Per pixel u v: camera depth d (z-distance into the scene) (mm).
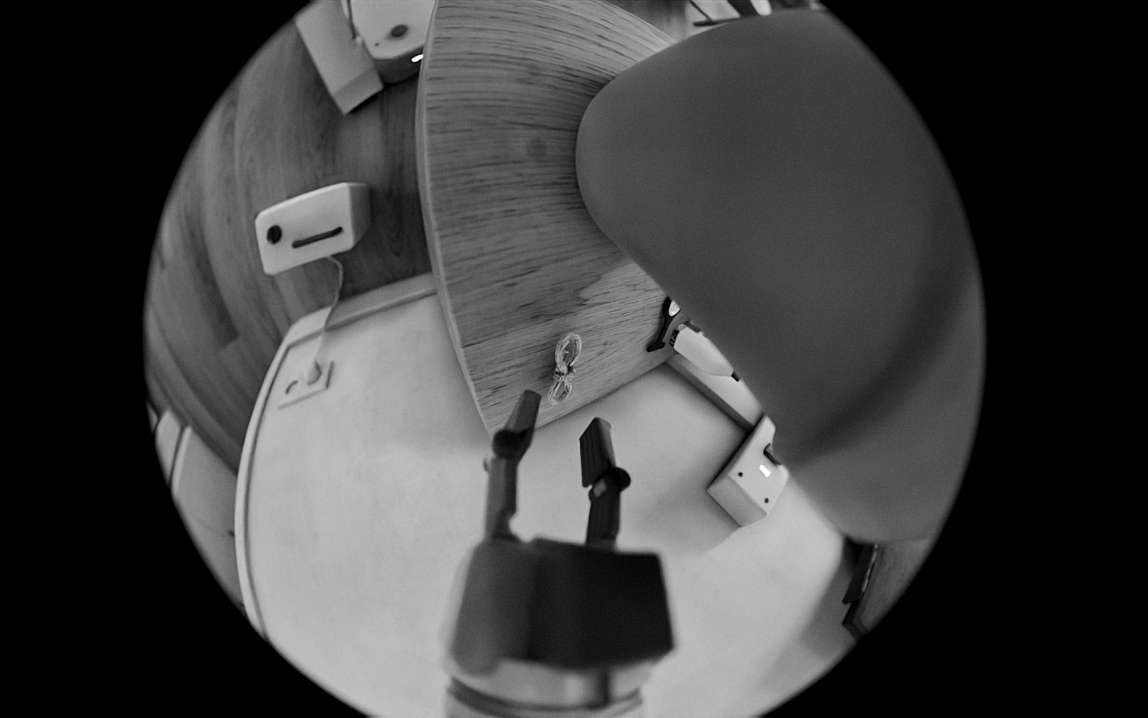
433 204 103
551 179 129
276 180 213
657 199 73
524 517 209
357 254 494
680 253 77
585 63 85
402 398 316
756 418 284
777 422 65
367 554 135
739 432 287
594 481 127
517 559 52
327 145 271
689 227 65
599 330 236
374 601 93
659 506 218
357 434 253
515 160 111
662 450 275
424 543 168
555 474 252
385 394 318
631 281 221
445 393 333
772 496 163
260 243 173
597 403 335
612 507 99
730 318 66
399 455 245
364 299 527
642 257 113
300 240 222
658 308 275
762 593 103
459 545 175
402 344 415
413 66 218
